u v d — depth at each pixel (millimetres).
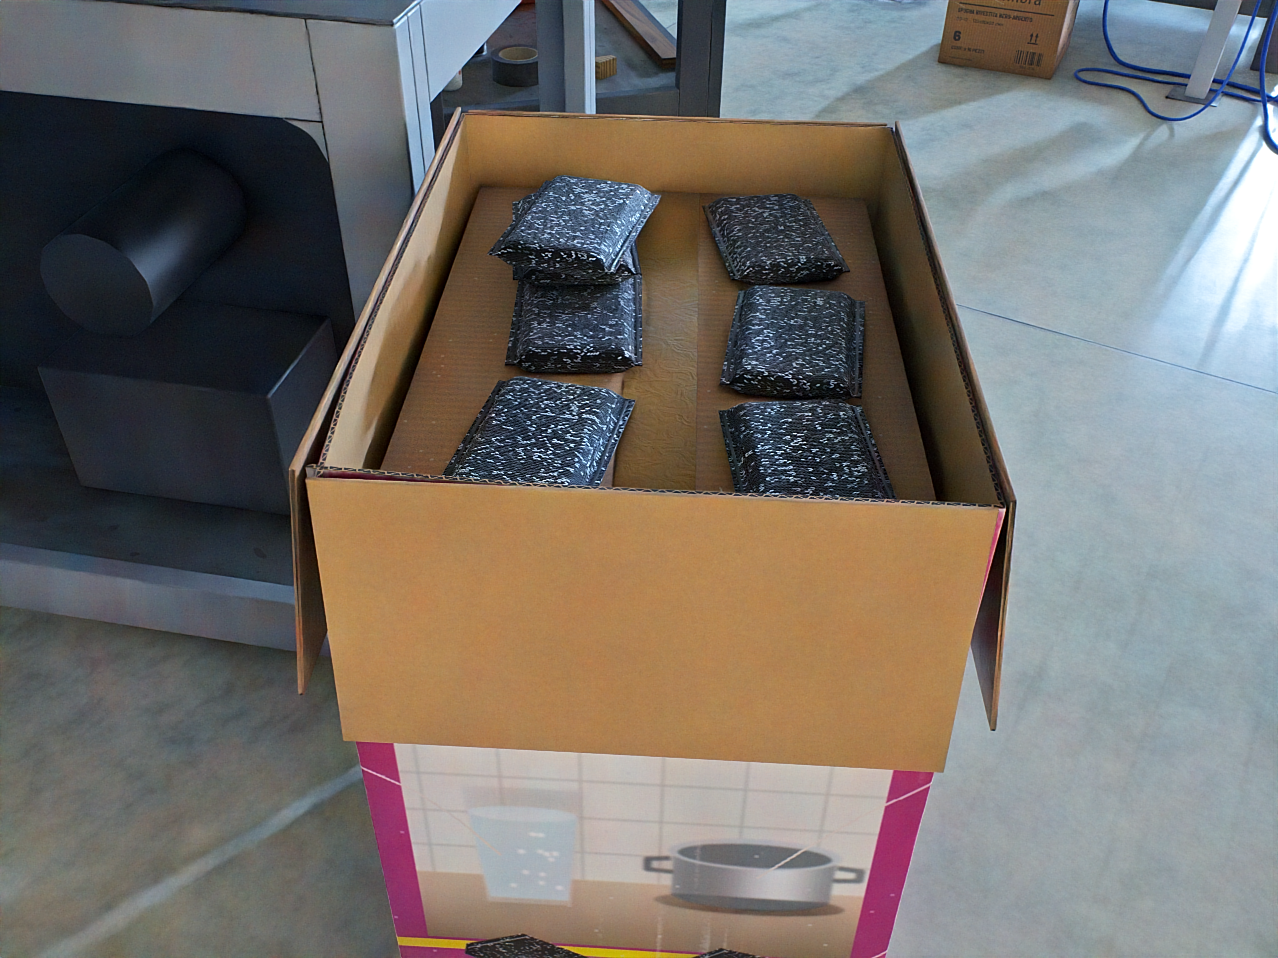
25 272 1582
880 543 592
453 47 1054
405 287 795
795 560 600
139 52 975
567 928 846
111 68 989
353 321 1524
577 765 729
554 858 793
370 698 664
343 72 950
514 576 615
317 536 609
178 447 1462
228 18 941
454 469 675
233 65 965
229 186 1416
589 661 641
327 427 653
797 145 976
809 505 582
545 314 794
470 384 763
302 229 1452
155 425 1447
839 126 964
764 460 669
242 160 1409
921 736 655
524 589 619
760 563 602
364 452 707
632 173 1000
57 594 1447
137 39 968
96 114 1411
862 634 621
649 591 615
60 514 1499
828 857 774
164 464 1486
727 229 903
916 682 636
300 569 640
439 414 737
